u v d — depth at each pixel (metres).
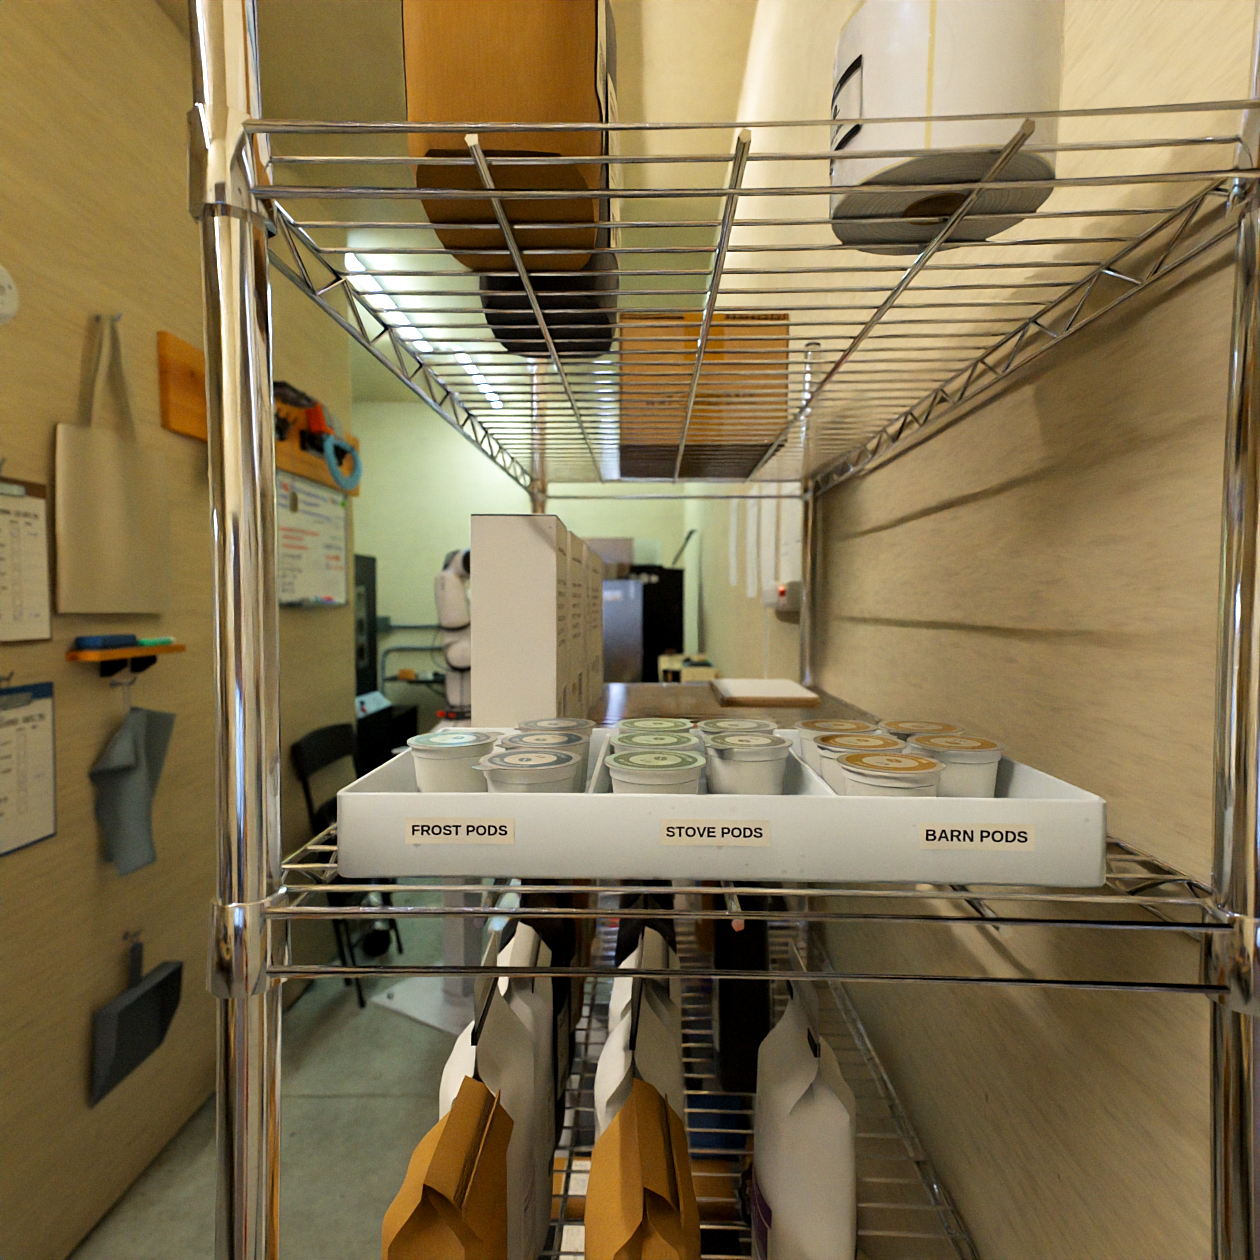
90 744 1.735
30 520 1.552
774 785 0.426
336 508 3.026
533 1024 0.598
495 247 0.422
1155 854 0.411
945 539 0.693
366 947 3.073
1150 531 0.415
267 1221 0.337
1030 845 0.347
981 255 0.627
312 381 2.844
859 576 0.972
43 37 1.637
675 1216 0.391
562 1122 0.735
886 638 0.861
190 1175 1.947
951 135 0.335
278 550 2.558
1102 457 0.458
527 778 0.366
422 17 0.327
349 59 2.180
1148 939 0.418
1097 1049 0.466
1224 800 0.323
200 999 2.165
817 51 1.256
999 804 0.347
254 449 0.321
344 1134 2.076
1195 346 0.384
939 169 0.349
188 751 2.090
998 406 0.592
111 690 1.798
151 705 1.938
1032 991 0.541
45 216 1.624
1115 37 0.457
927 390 0.692
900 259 0.826
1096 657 0.462
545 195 0.312
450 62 0.328
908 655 0.789
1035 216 0.386
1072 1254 0.500
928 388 0.691
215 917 0.325
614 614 3.573
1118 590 0.442
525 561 0.554
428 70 0.328
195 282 2.132
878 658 0.891
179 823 2.055
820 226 1.214
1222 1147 0.329
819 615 1.198
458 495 5.811
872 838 0.349
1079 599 0.480
